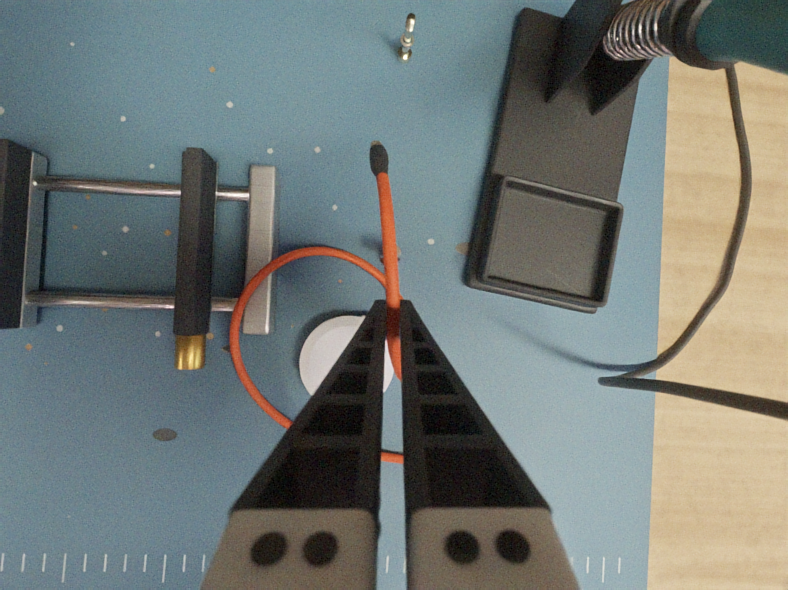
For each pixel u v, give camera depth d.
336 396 0.088
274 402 0.236
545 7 0.262
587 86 0.250
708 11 0.132
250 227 0.220
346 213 0.244
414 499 0.061
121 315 0.229
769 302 0.273
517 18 0.259
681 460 0.263
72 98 0.230
